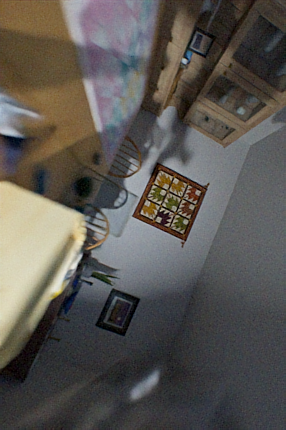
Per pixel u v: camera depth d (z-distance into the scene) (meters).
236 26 1.350
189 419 0.071
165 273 2.197
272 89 1.431
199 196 2.296
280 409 0.957
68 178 0.507
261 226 1.668
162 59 1.481
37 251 0.234
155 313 2.146
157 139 2.263
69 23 0.254
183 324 2.137
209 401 0.073
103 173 0.917
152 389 0.079
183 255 2.258
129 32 0.445
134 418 1.655
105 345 2.009
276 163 1.864
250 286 1.485
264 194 1.824
